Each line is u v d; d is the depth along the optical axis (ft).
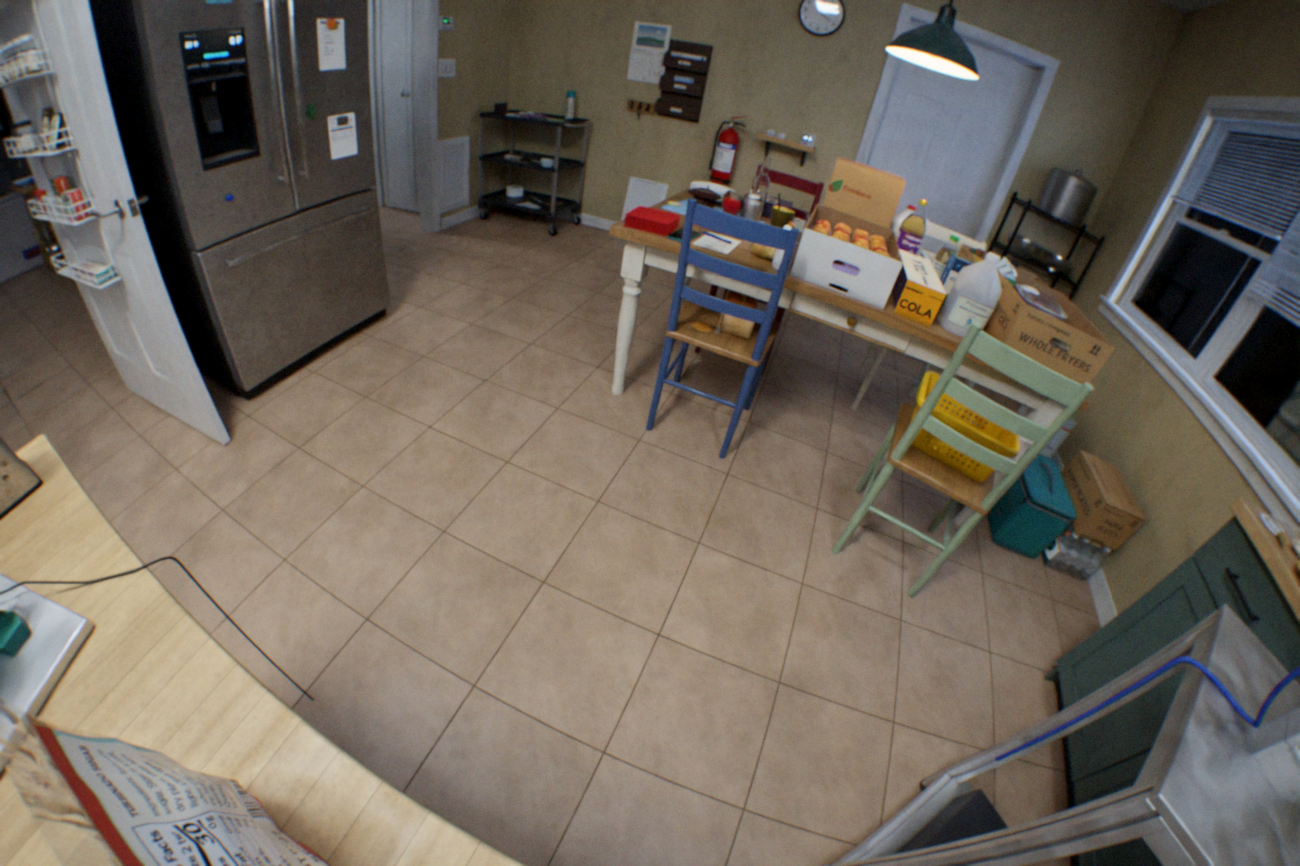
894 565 5.449
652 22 9.089
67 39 2.017
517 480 5.605
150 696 0.844
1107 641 3.576
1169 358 5.038
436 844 0.812
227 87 3.884
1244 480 3.412
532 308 8.739
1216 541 2.677
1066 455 7.265
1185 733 1.059
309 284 5.955
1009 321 4.465
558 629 4.318
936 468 4.552
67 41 2.054
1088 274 7.776
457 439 5.944
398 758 3.186
